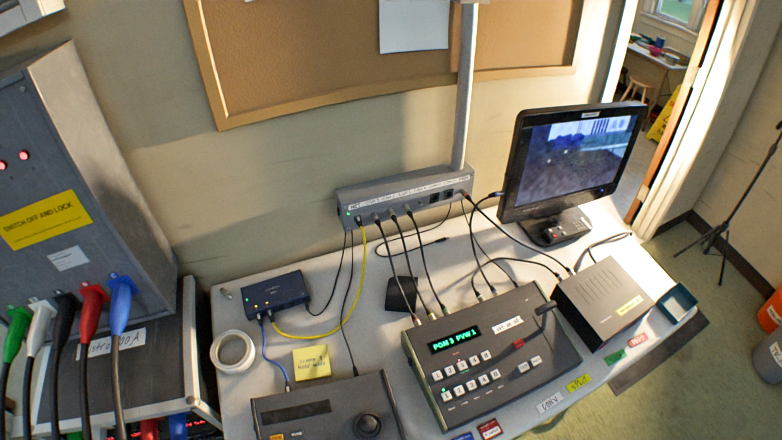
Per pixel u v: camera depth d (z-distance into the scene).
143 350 0.670
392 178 0.870
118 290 0.568
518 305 0.750
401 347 0.754
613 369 0.670
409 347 0.690
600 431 1.173
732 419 1.069
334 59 0.630
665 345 1.405
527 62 0.775
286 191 0.802
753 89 1.328
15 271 0.466
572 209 1.036
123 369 0.631
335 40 0.605
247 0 0.495
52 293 0.532
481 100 0.822
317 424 0.589
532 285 0.782
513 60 0.759
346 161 0.808
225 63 0.558
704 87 1.264
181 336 0.702
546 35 0.737
